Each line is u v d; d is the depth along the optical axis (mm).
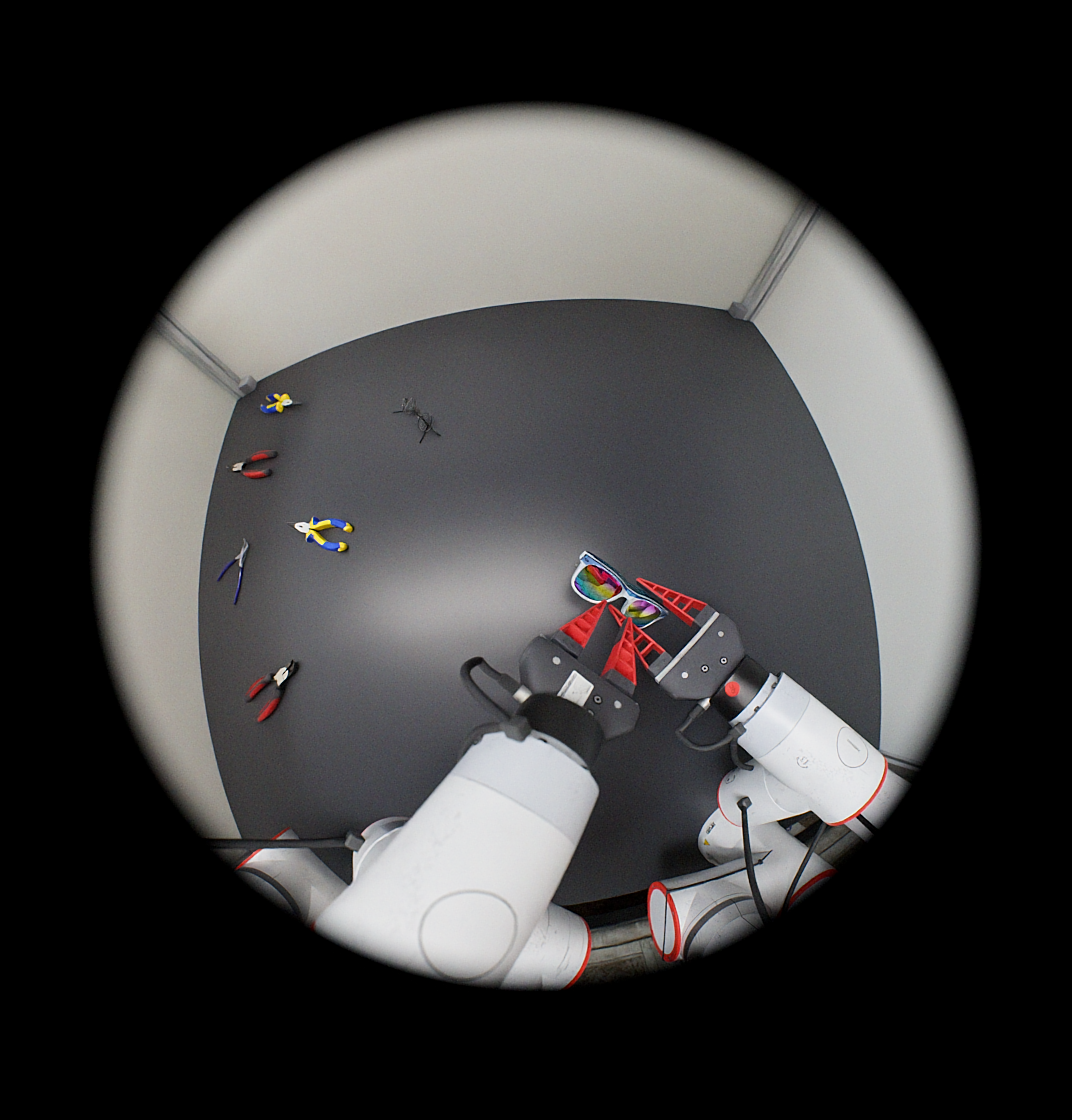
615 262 482
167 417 332
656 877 306
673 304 588
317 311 453
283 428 509
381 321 543
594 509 455
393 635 413
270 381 552
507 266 477
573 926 112
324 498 466
